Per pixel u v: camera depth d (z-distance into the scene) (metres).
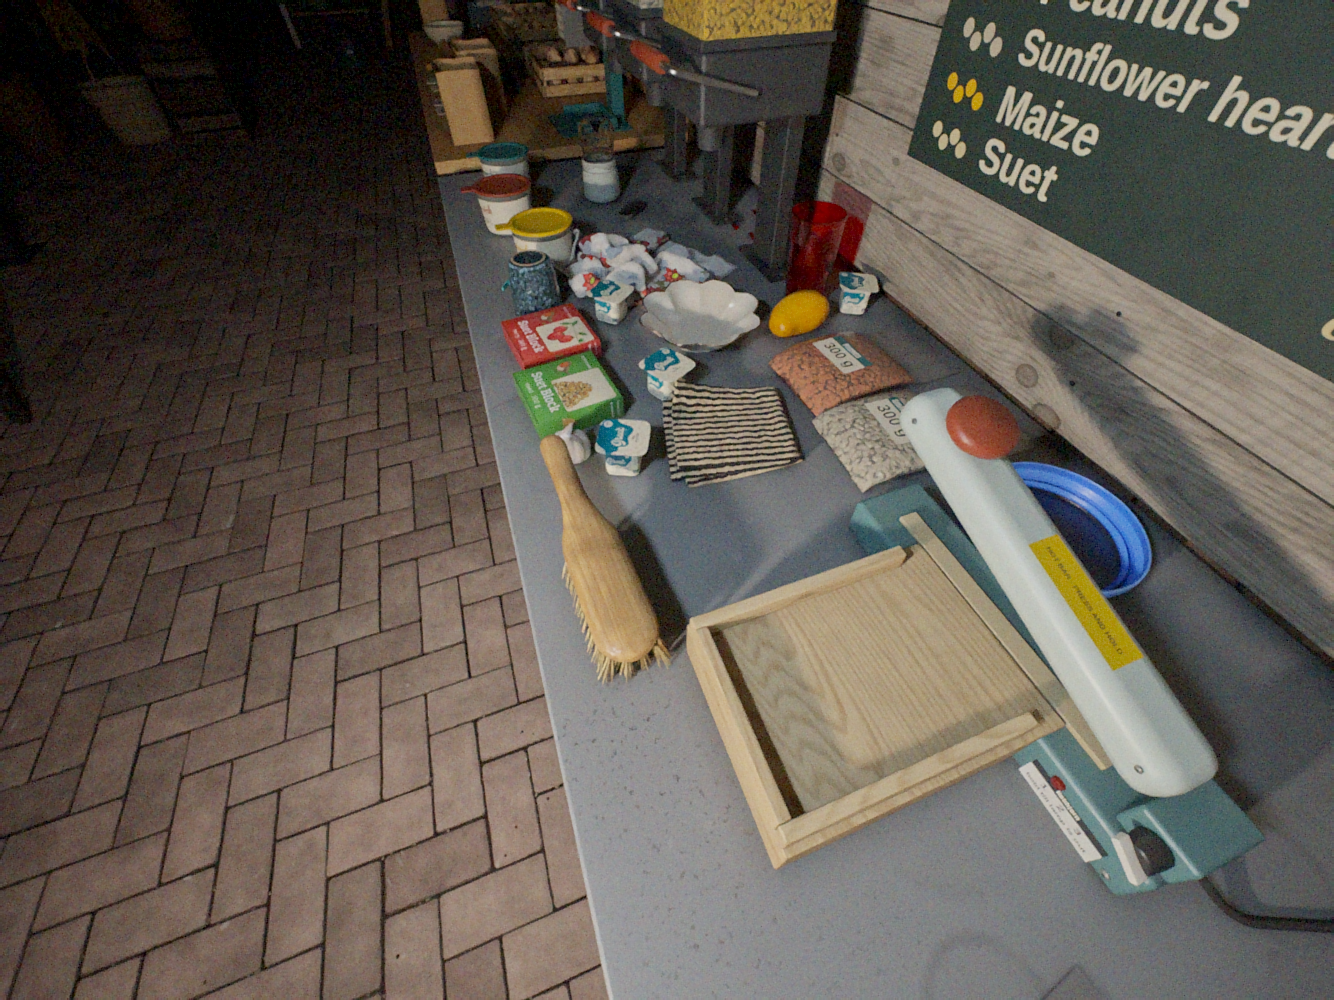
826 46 0.761
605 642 0.483
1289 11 0.428
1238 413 0.533
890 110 0.844
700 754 0.479
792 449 0.702
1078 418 0.690
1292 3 0.425
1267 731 0.491
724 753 0.479
